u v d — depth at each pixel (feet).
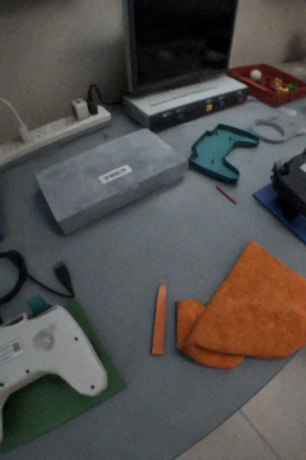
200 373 0.813
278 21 2.288
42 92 1.600
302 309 0.920
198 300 0.982
